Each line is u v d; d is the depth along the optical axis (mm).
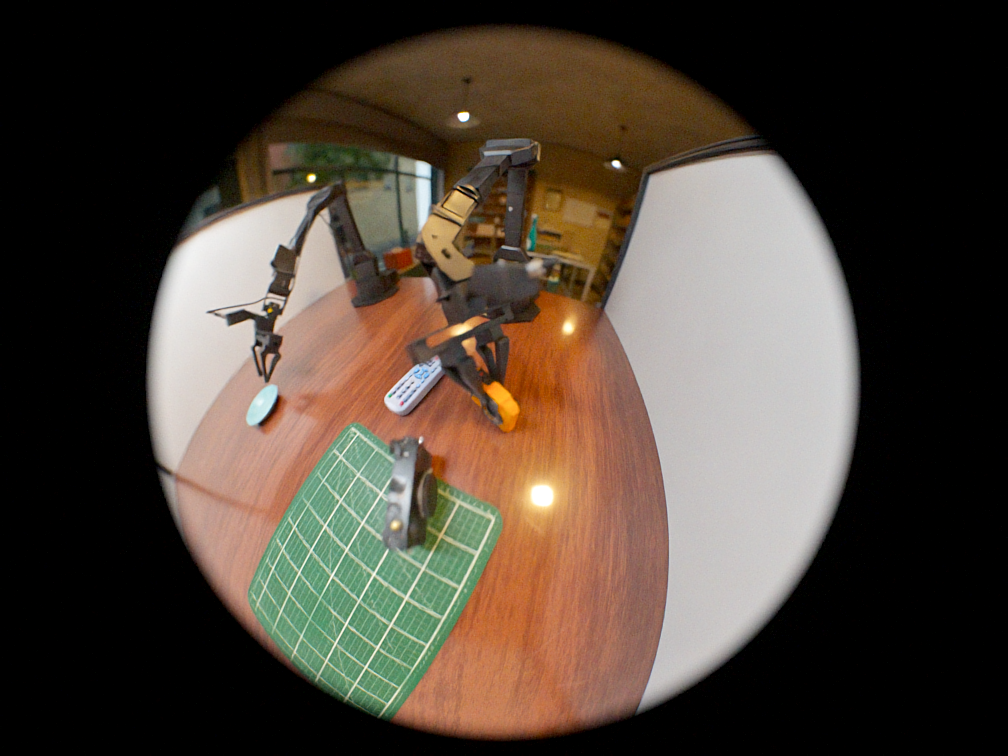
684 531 139
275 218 211
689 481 172
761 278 71
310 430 224
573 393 343
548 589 134
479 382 218
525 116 912
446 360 205
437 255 160
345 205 274
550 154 1780
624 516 194
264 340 182
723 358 153
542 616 109
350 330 426
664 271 290
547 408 315
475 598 124
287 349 355
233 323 106
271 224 209
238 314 113
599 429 294
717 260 141
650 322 354
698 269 189
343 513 158
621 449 269
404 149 1108
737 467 101
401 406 266
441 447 252
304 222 188
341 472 194
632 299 442
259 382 257
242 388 227
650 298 353
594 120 704
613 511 201
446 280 183
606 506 207
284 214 238
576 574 146
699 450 172
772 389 72
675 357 264
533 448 265
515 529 187
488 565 154
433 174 2089
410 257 1973
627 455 261
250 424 167
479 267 127
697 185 116
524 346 425
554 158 1830
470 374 201
